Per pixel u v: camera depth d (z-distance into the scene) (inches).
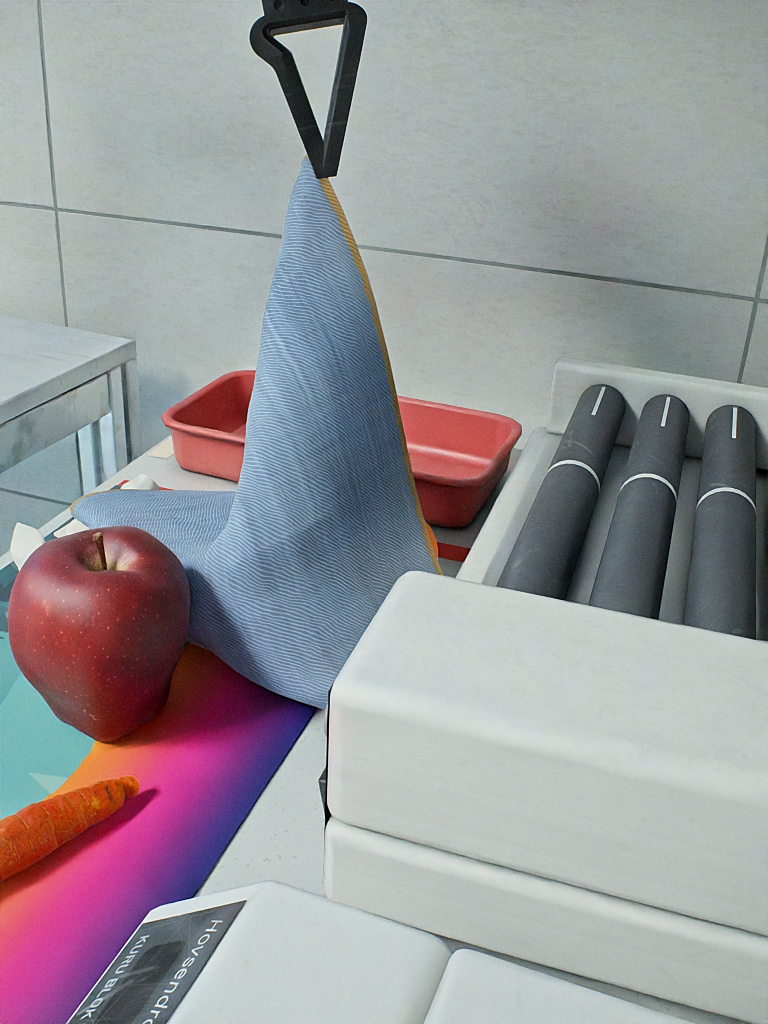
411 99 29.87
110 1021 9.97
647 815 12.06
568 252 30.30
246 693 19.45
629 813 12.13
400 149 30.61
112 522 20.53
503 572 17.42
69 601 16.15
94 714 16.98
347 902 14.36
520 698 12.66
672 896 12.48
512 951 13.77
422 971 9.99
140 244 34.92
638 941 12.98
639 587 16.70
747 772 11.65
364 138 30.83
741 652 13.78
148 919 11.66
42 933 14.31
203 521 22.02
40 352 32.48
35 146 34.62
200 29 31.00
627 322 30.61
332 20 19.13
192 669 20.03
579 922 13.15
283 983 9.76
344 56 18.07
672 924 12.76
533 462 24.93
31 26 32.76
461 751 12.52
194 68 31.60
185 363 36.39
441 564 24.24
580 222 29.81
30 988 13.51
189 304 35.30
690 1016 13.68
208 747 18.03
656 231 29.21
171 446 29.43
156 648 16.80
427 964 10.07
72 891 15.02
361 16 17.77
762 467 25.11
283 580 18.56
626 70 27.63
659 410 23.85
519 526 21.88
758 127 27.16
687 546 21.45
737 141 27.48
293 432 18.89
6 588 22.27
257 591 18.38
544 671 13.19
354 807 13.50
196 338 35.80
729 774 11.64
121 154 33.69
